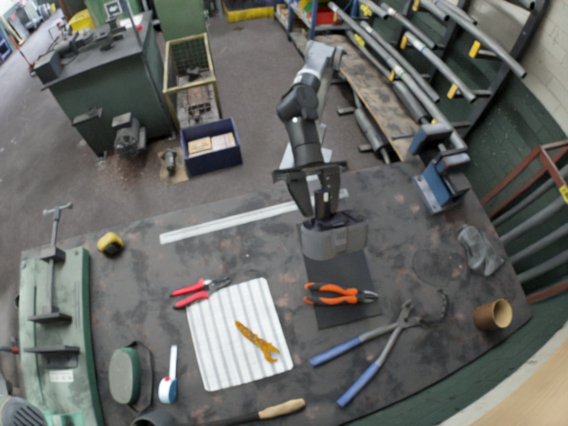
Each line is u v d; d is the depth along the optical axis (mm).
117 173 1983
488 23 971
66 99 1465
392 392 571
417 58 1632
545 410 143
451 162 714
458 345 619
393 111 1746
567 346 231
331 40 2216
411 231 788
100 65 1345
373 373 581
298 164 493
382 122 1685
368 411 551
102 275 705
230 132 2090
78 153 2099
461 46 1222
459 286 701
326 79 708
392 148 2031
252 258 745
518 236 1005
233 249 757
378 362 595
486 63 1102
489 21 959
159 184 1931
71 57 1440
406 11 1472
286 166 961
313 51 585
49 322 572
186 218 801
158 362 602
